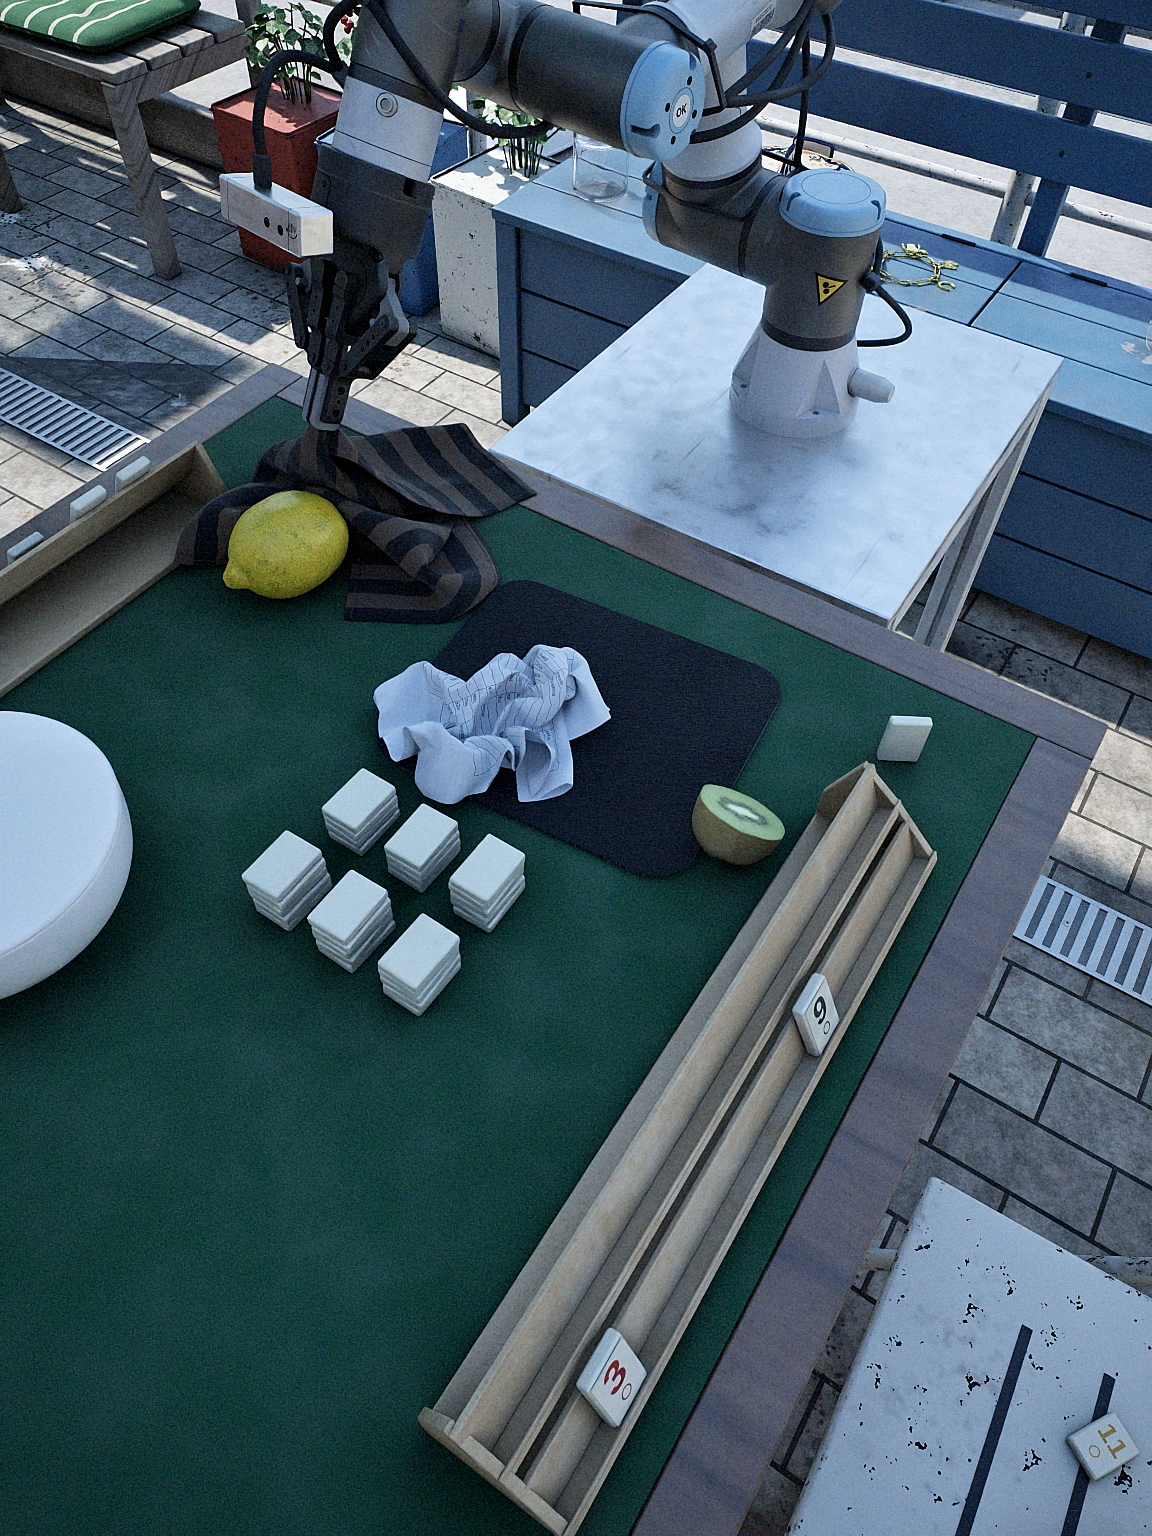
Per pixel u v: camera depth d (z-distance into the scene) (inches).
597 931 26.12
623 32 26.47
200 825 27.71
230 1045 24.09
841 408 41.12
